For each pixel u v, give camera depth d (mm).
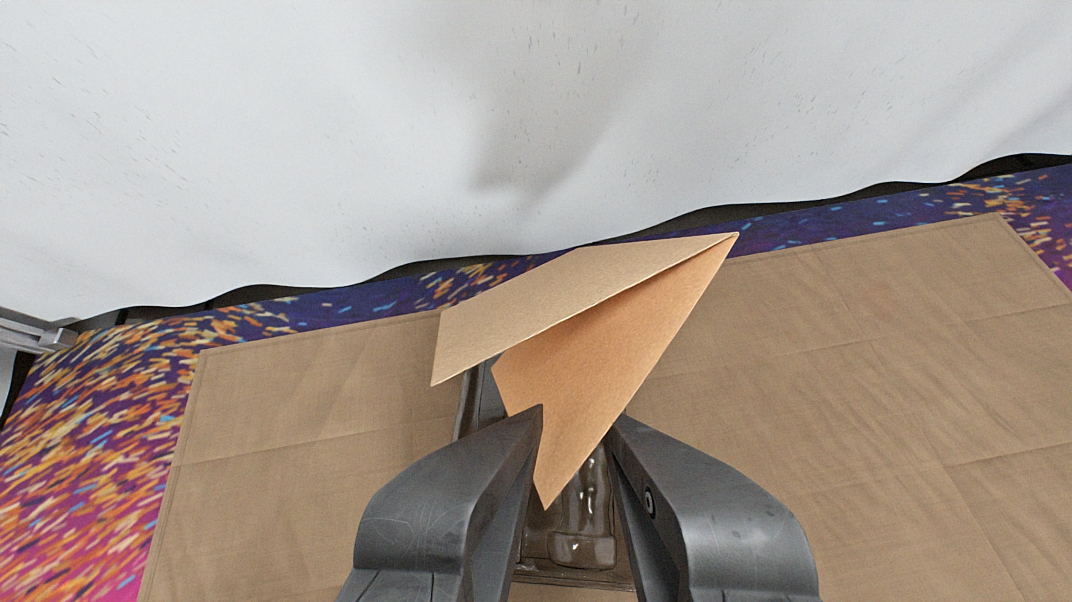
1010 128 389
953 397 344
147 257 356
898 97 329
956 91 333
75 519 334
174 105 227
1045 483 311
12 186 267
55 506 340
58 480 350
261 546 317
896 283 398
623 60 254
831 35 284
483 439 98
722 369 366
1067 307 377
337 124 272
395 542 63
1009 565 288
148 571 313
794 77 313
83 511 337
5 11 179
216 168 269
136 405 379
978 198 443
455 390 369
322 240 358
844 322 381
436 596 59
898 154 408
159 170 270
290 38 219
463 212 372
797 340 375
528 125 283
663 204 415
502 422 113
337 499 331
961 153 418
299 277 412
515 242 417
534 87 257
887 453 326
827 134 365
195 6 196
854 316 384
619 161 336
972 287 392
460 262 608
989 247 412
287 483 339
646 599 83
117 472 351
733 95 312
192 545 320
